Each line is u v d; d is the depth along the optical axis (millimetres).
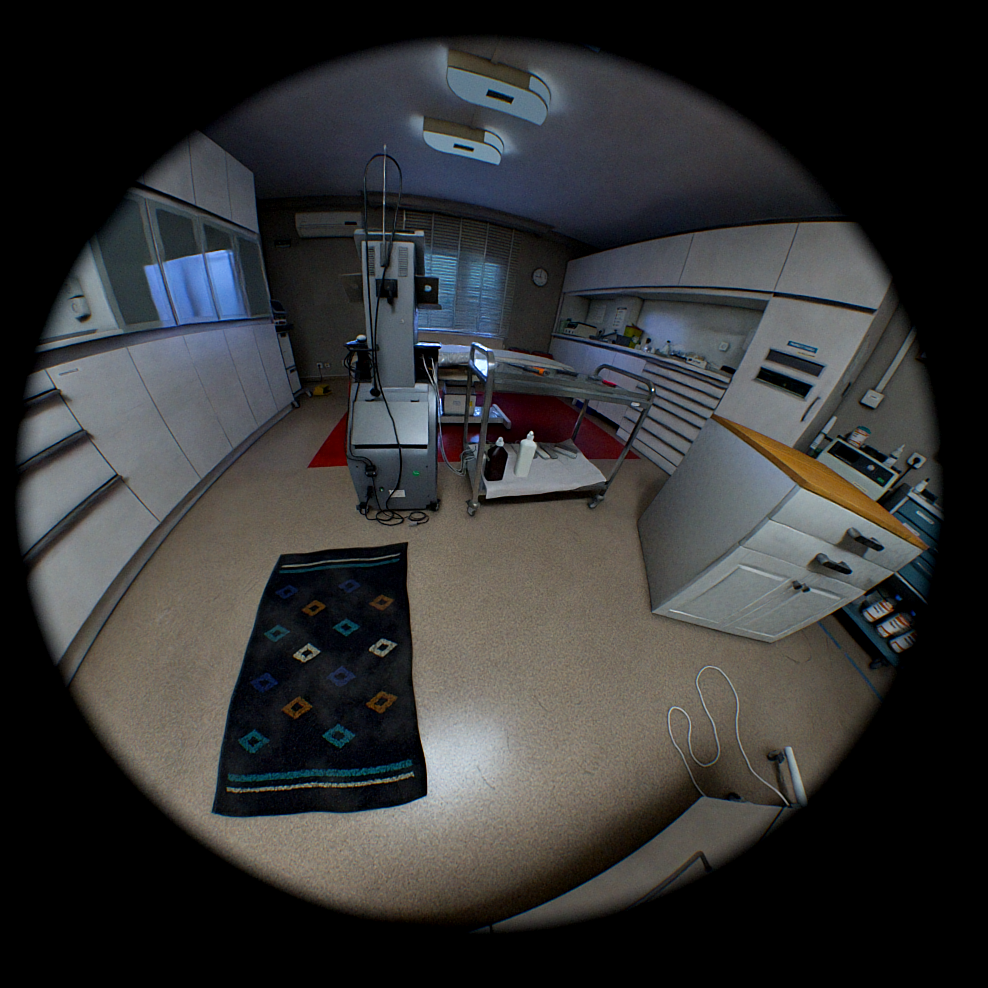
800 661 579
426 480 1040
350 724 465
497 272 2726
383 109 671
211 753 294
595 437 2368
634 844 250
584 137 818
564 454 1457
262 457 1403
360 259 651
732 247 965
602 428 2651
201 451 988
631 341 2509
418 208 1957
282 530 960
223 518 936
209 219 684
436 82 509
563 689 611
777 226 652
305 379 3052
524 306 3173
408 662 633
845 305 523
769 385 1036
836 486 402
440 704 553
